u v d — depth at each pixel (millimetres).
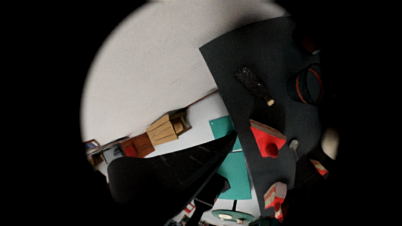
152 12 59
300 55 111
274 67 151
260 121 191
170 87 438
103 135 393
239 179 356
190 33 160
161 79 319
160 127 1030
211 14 114
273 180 200
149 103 484
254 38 148
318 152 126
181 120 1237
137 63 164
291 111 156
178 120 1258
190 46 213
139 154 1584
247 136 210
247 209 1418
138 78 224
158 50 169
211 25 151
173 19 98
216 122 1209
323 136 108
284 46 123
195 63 324
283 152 179
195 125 1356
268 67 157
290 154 171
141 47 125
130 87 235
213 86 805
